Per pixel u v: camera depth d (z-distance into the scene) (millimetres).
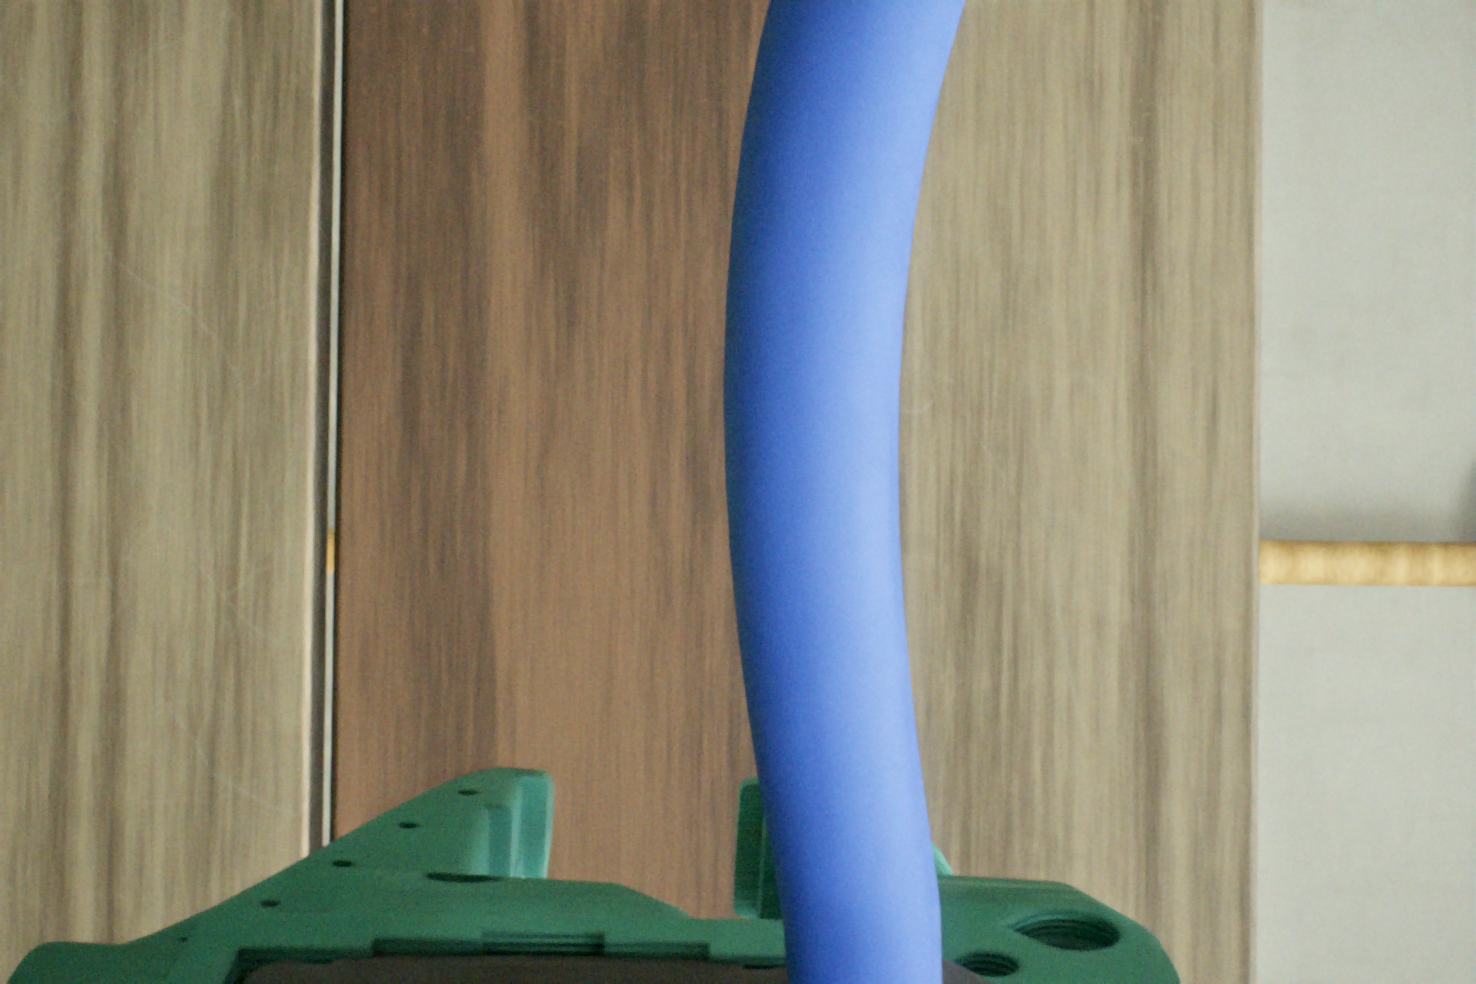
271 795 685
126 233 689
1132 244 688
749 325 63
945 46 59
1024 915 138
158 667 686
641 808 684
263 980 100
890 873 70
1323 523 1811
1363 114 1818
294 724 685
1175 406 687
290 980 100
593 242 688
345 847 182
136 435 687
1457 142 1817
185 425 687
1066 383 687
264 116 689
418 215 688
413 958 103
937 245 688
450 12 690
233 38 690
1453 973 1803
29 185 689
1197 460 686
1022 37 689
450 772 685
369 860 180
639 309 688
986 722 685
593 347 687
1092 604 685
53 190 689
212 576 686
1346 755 1807
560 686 685
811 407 63
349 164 689
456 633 686
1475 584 1728
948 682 685
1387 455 1812
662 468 687
